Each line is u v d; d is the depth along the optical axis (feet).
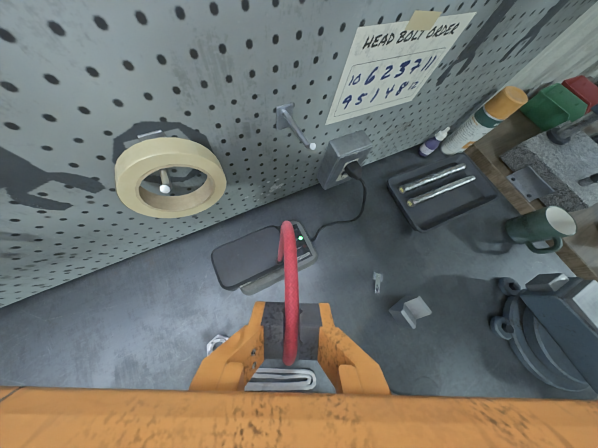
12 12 0.370
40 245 0.917
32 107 0.495
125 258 1.388
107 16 0.423
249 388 1.241
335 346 0.236
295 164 1.308
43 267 1.068
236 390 0.181
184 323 1.349
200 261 1.504
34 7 0.375
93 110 0.557
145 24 0.458
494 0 0.855
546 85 2.681
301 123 0.988
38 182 0.663
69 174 0.686
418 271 1.642
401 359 1.398
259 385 1.251
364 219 1.766
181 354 1.286
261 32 0.574
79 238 0.995
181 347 1.300
